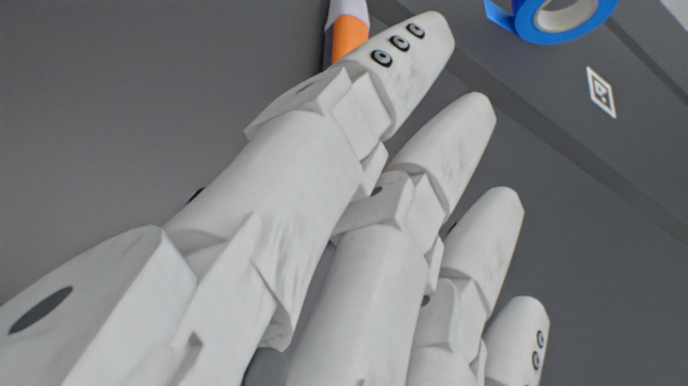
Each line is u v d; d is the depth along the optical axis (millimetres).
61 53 179
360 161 66
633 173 462
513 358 90
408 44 78
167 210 183
